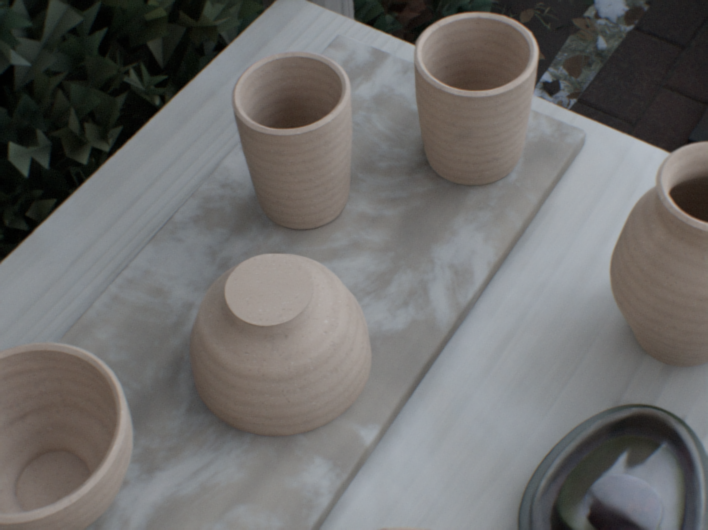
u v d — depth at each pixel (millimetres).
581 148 877
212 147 904
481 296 804
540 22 2101
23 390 708
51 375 705
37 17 1067
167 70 1421
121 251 846
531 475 719
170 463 720
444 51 827
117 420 654
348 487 722
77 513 635
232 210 842
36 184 1169
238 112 757
